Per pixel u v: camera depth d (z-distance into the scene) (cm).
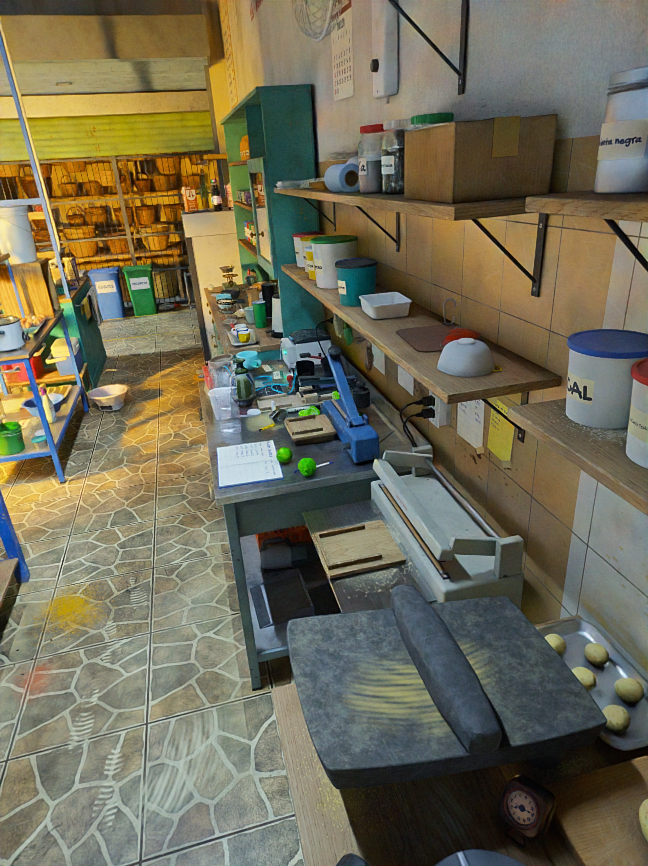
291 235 284.5
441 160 105.5
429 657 87.9
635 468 74.4
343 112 227.3
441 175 106.4
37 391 342.6
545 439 85.6
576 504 119.5
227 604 255.7
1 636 247.9
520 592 138.6
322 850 83.4
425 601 99.8
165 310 824.0
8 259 391.3
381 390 235.7
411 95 165.4
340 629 99.7
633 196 68.3
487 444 152.5
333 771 75.0
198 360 593.4
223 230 467.5
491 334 142.0
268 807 174.4
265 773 184.0
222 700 209.9
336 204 257.0
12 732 204.6
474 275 145.7
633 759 90.5
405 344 144.4
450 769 80.3
